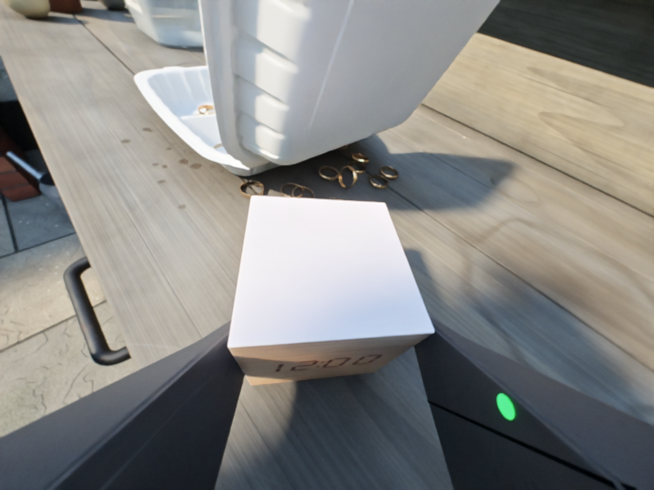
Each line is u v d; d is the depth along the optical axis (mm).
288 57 85
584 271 201
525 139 347
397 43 107
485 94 356
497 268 185
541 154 342
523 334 150
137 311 119
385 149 285
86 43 341
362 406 109
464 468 60
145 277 131
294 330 66
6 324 802
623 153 287
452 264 179
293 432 99
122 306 119
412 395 116
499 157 332
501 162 322
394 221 200
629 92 264
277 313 68
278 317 68
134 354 107
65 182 165
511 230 222
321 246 88
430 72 153
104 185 169
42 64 274
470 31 141
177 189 180
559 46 346
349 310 73
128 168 185
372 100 137
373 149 280
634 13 291
